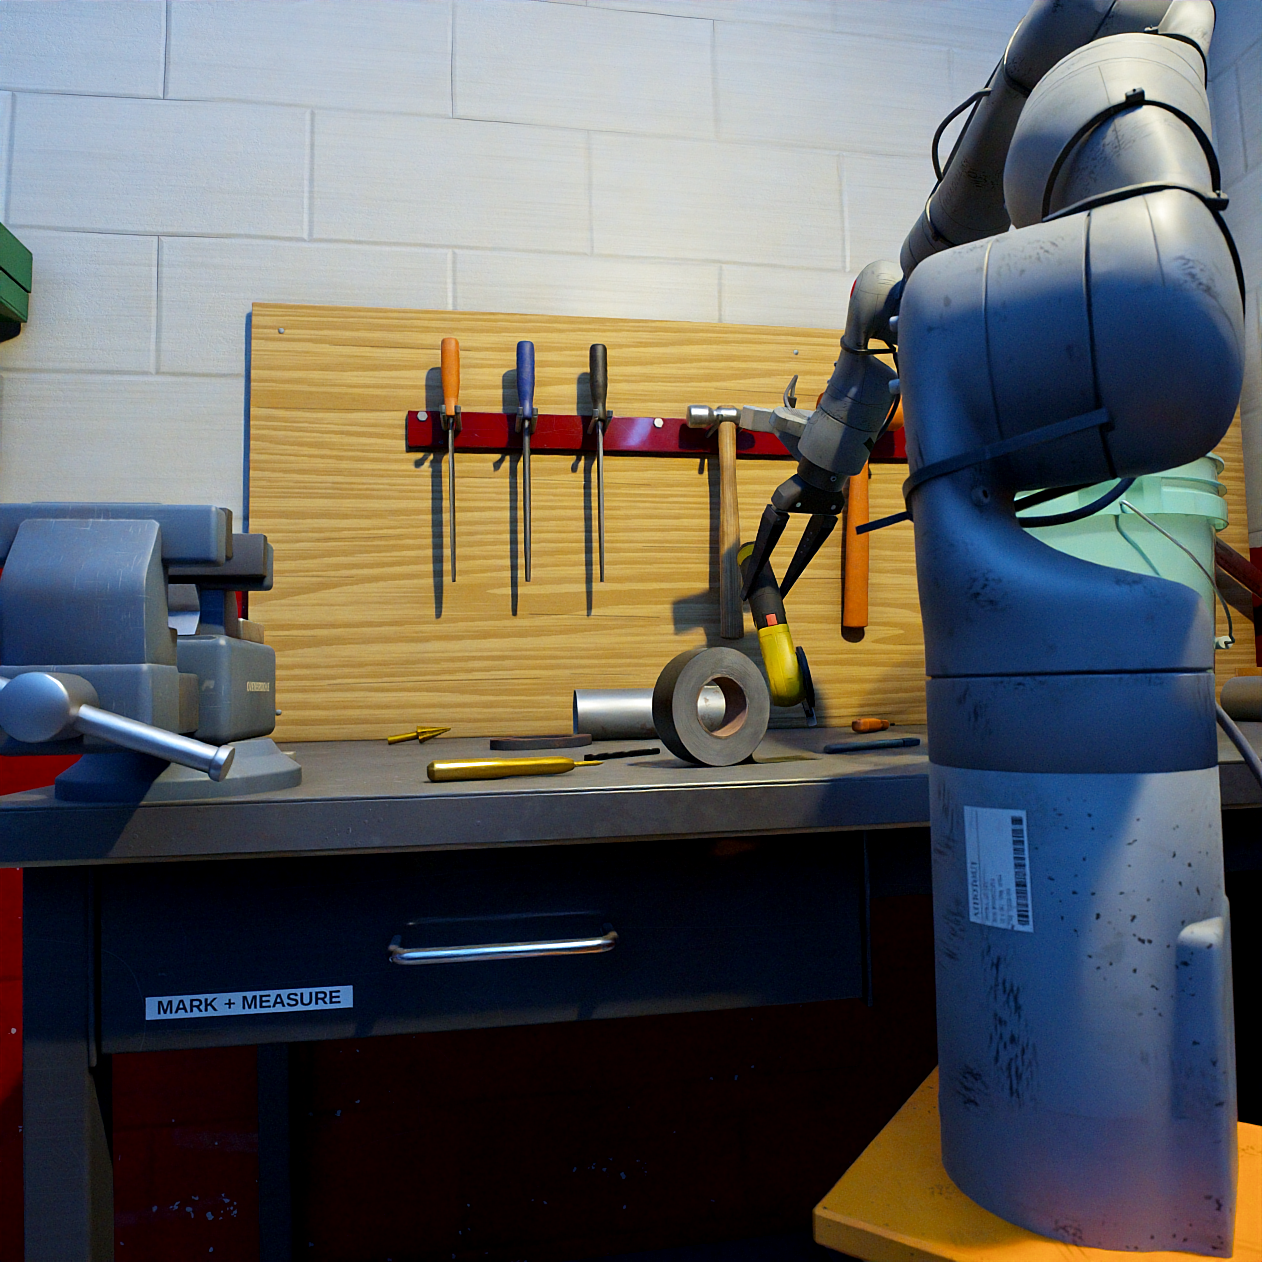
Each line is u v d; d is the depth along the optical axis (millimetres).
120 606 436
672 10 1357
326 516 1204
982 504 297
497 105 1301
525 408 1197
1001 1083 277
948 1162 301
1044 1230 266
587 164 1318
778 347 1326
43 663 431
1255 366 1446
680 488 1288
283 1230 1103
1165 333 259
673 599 1276
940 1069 310
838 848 640
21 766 1142
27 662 430
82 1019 552
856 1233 276
